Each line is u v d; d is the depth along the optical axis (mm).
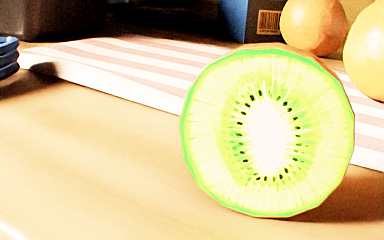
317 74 128
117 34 451
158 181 166
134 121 225
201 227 139
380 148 208
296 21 424
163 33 501
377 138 221
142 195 155
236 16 480
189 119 142
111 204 147
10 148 180
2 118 212
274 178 140
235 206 146
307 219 147
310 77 129
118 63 330
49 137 196
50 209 140
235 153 141
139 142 200
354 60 279
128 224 137
